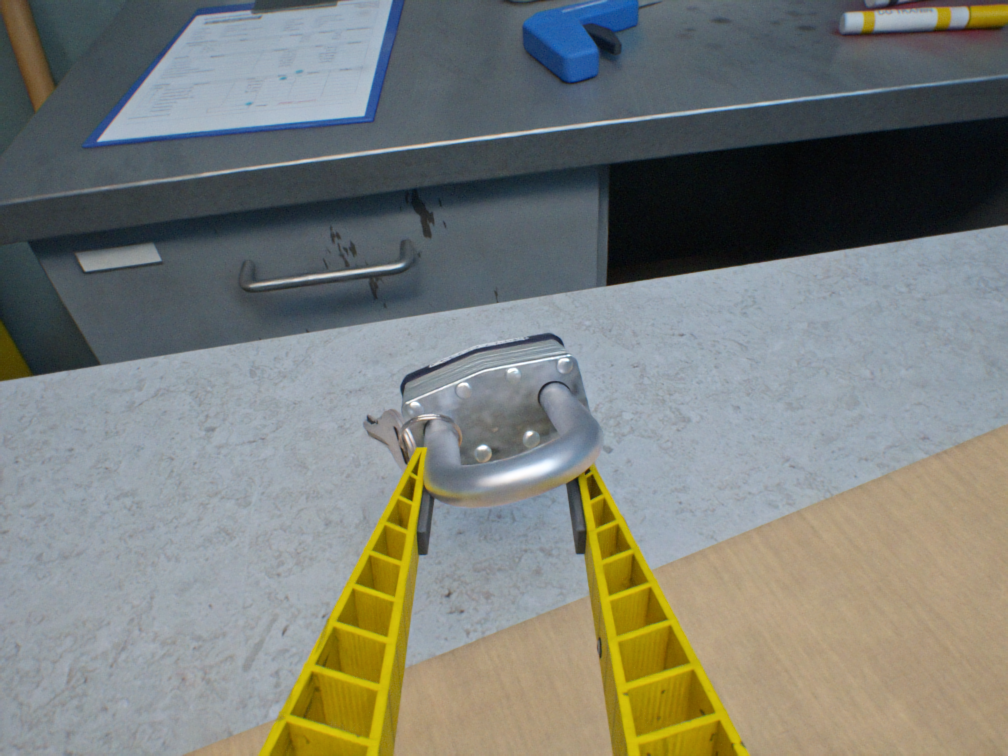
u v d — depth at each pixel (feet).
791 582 0.919
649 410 1.163
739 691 0.828
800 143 3.940
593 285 2.175
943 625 0.862
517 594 0.952
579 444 0.509
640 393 1.191
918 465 1.030
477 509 1.053
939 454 1.040
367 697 0.380
